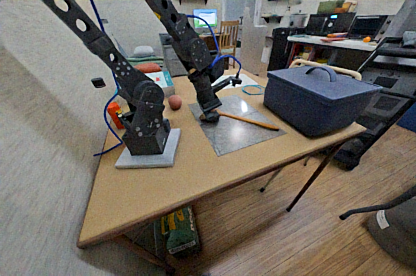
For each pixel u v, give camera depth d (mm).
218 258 782
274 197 1034
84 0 743
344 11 1978
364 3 1980
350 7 1977
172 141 433
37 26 347
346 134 460
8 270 176
